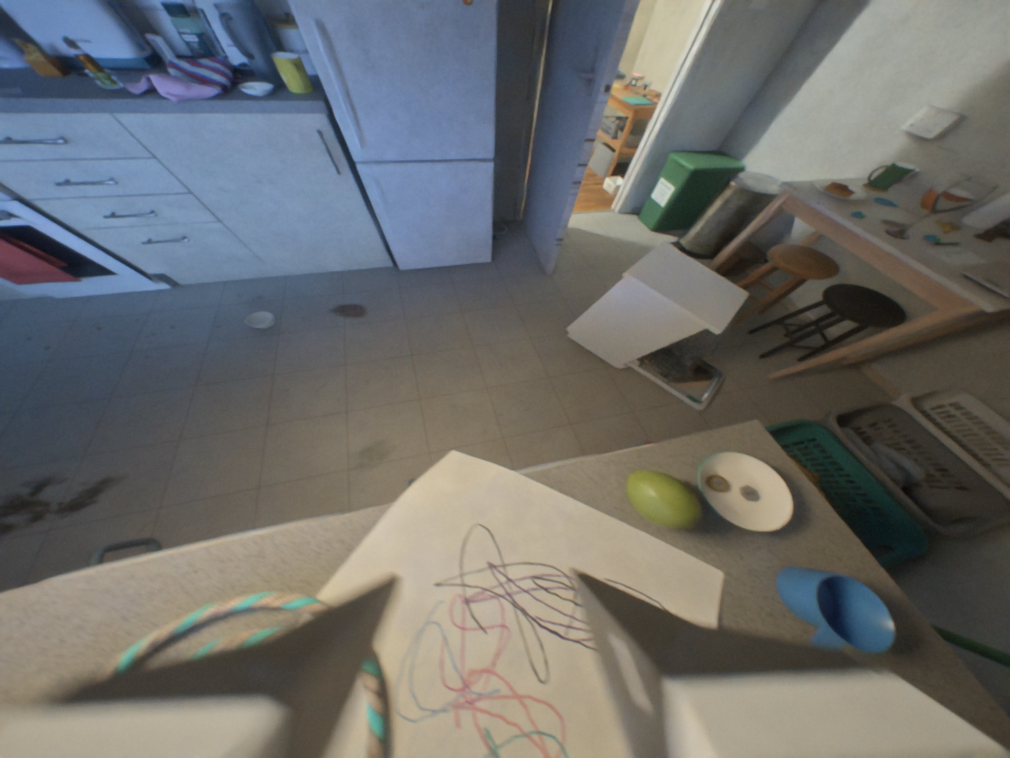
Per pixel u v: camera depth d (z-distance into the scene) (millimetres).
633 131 2439
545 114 1435
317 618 68
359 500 1058
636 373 1458
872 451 1090
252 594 253
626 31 840
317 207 1296
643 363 1341
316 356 1391
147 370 1292
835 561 302
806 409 1404
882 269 1018
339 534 287
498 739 220
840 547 309
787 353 1601
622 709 62
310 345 1424
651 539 301
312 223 1361
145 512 994
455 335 1519
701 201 2009
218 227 1286
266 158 1084
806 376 1519
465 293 1701
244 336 1429
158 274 1485
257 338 1427
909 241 986
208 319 1472
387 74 918
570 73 1134
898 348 1373
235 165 1084
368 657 74
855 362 1556
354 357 1402
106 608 246
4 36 918
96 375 1263
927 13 1120
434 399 1304
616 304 1110
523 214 2116
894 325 1164
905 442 1226
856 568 299
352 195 1279
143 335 1394
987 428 1236
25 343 1328
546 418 1288
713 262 1608
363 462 1133
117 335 1384
